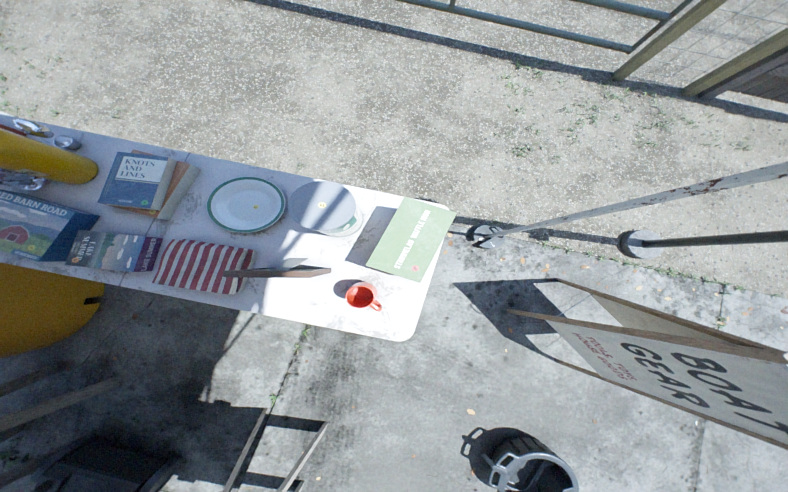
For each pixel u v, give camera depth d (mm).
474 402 1255
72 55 1468
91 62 1466
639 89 1595
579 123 1526
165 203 580
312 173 1414
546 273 1376
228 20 1549
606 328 825
